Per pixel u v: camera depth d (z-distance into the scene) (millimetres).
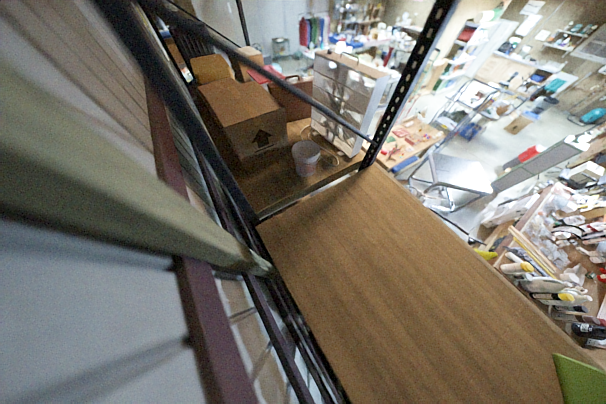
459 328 655
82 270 220
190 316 362
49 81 321
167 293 353
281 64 6610
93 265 237
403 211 954
